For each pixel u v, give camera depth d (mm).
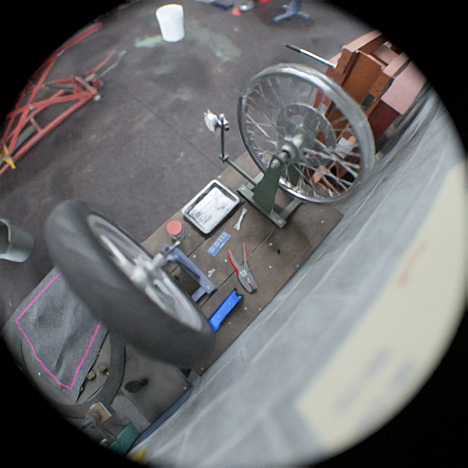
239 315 837
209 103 2166
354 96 643
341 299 347
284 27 2620
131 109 2152
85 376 704
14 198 1862
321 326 332
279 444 186
